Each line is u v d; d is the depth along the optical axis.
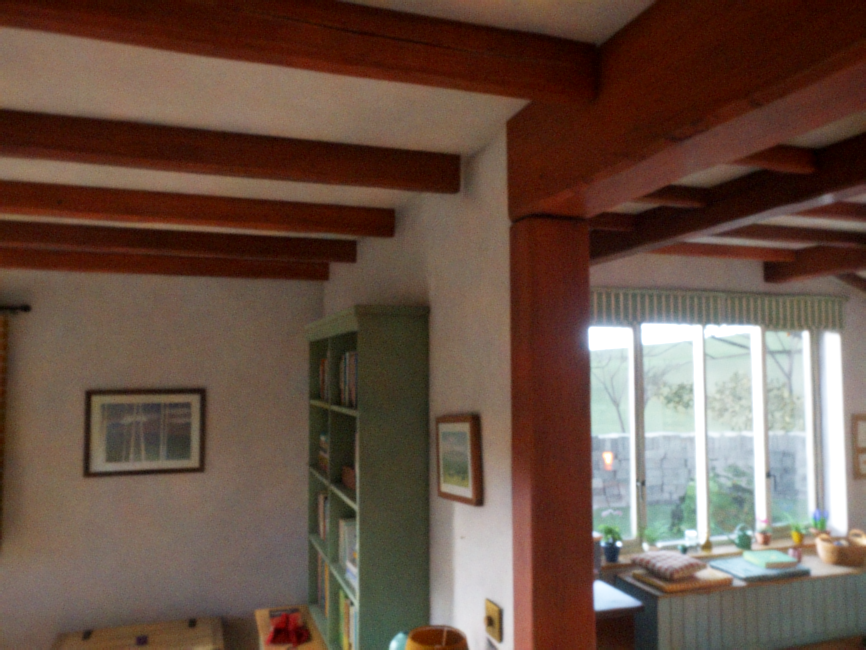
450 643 1.868
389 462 2.224
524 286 1.582
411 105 1.587
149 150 1.691
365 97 1.539
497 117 1.667
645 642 4.434
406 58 1.170
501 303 1.754
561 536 1.551
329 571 2.648
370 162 1.870
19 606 3.641
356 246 3.215
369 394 2.215
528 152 1.565
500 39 1.226
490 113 1.640
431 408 2.262
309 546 3.128
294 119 1.672
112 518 3.803
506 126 1.682
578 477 1.573
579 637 1.552
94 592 3.755
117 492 3.818
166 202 2.341
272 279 4.148
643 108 1.164
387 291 2.807
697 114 1.037
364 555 2.182
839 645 4.688
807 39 0.850
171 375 3.940
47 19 1.003
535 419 1.546
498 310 1.770
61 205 2.238
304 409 4.168
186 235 2.980
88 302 3.823
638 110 1.177
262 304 4.122
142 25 1.039
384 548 2.203
